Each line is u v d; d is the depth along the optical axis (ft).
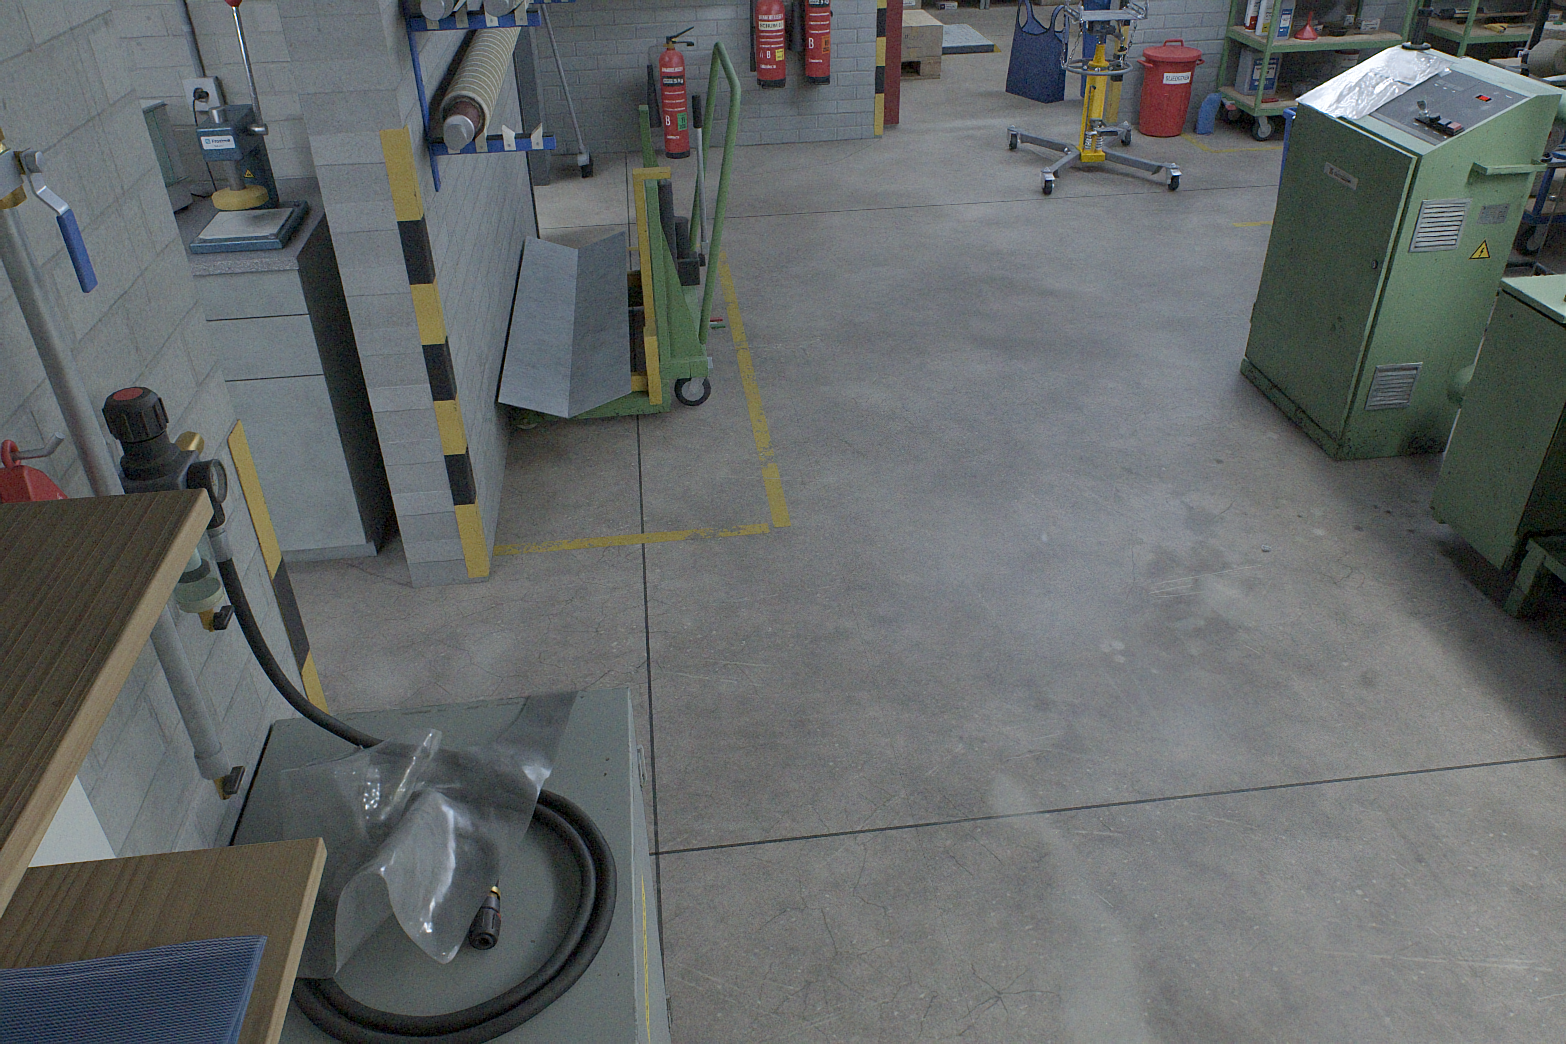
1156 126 21.908
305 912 1.694
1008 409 12.991
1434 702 8.875
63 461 3.251
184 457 3.524
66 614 1.245
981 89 25.470
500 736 4.592
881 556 10.650
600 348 12.943
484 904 3.812
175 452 3.461
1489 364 9.703
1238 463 11.905
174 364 4.052
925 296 15.761
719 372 13.930
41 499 2.864
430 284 8.922
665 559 10.681
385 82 8.128
